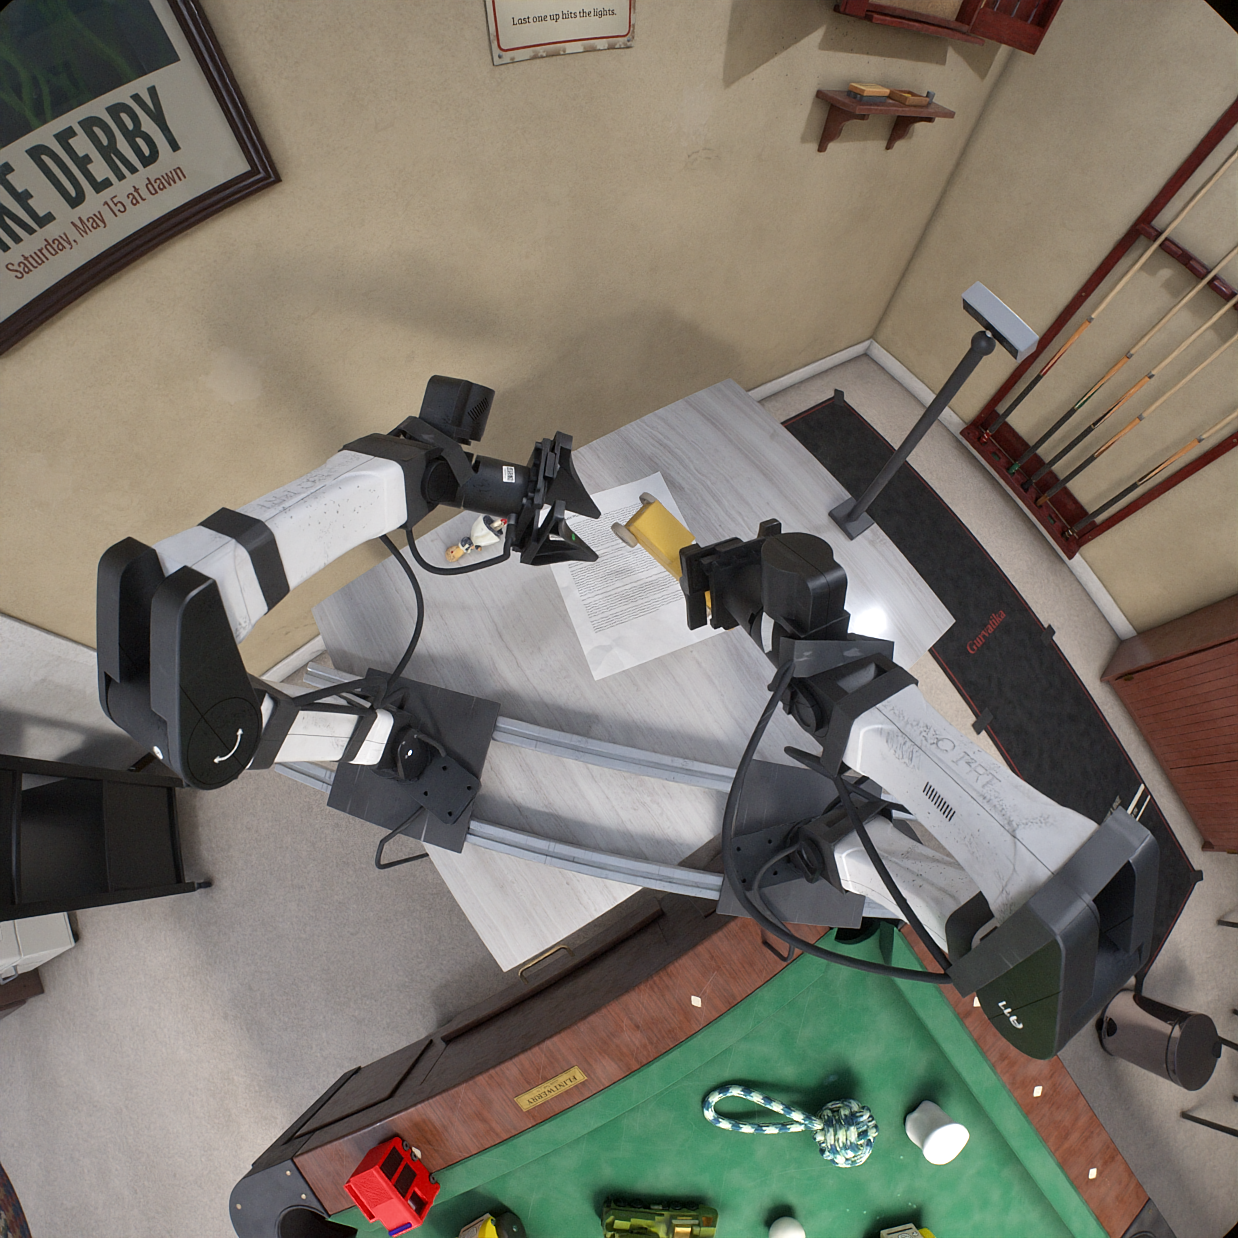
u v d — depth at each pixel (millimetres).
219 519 229
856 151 959
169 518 803
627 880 542
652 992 565
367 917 1275
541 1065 525
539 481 433
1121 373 1123
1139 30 533
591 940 936
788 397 1968
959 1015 528
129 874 980
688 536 537
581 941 1273
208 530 222
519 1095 507
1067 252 1051
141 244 412
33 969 1060
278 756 298
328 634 676
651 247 998
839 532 738
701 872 551
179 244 458
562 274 947
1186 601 1249
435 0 374
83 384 499
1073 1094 454
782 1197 467
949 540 1730
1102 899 171
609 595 697
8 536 550
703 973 574
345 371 842
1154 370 985
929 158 1082
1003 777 227
